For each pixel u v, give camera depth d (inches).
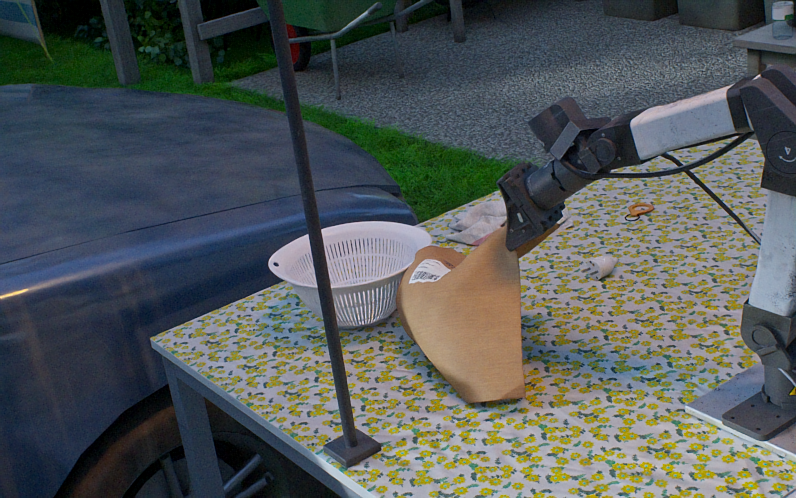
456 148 204.82
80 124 117.69
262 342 79.47
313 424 69.18
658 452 62.14
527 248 74.77
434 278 72.57
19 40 336.46
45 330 82.18
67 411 84.27
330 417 69.62
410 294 73.19
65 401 84.02
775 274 60.33
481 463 63.33
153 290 86.41
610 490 59.76
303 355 77.01
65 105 127.54
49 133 114.28
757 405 63.36
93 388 85.09
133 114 122.15
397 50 251.30
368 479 63.42
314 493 100.88
